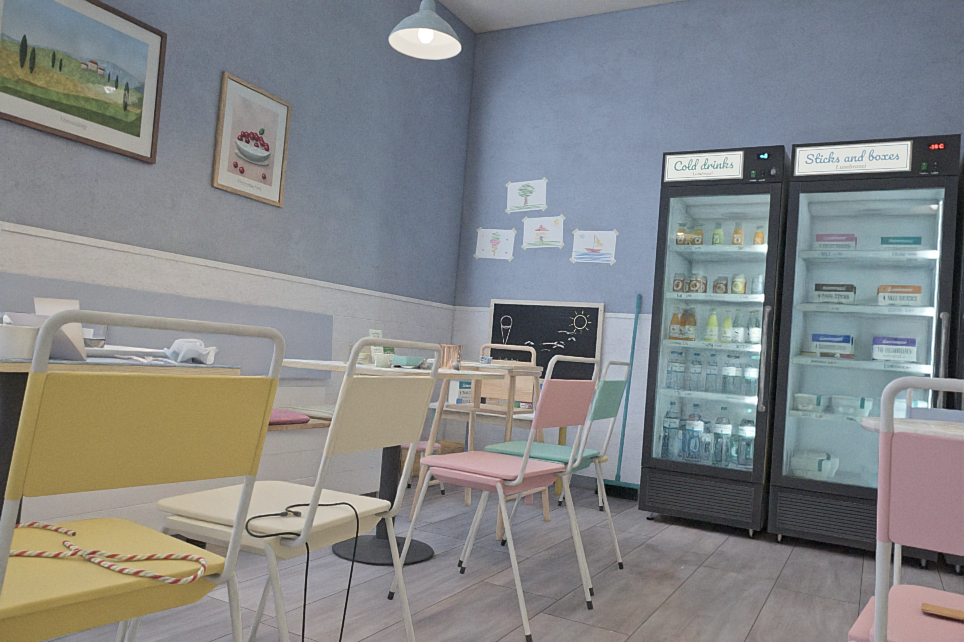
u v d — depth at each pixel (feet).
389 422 5.025
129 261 10.023
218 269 11.367
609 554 10.456
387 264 15.246
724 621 8.012
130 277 10.049
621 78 16.076
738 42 14.939
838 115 13.962
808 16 14.338
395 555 5.613
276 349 3.608
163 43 10.244
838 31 14.063
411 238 15.965
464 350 17.451
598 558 10.195
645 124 15.747
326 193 13.483
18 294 8.587
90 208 9.515
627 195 15.828
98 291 9.469
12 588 3.179
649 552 10.746
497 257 17.222
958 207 12.167
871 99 13.713
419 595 8.079
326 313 13.625
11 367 4.494
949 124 13.092
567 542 10.958
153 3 10.163
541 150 16.875
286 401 12.638
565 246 16.429
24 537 3.933
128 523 4.375
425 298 16.576
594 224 16.139
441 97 16.727
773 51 14.603
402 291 15.771
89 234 9.522
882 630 3.328
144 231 10.224
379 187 14.872
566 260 16.395
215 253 11.325
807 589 9.485
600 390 8.772
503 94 17.451
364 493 12.233
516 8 16.481
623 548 10.861
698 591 9.030
